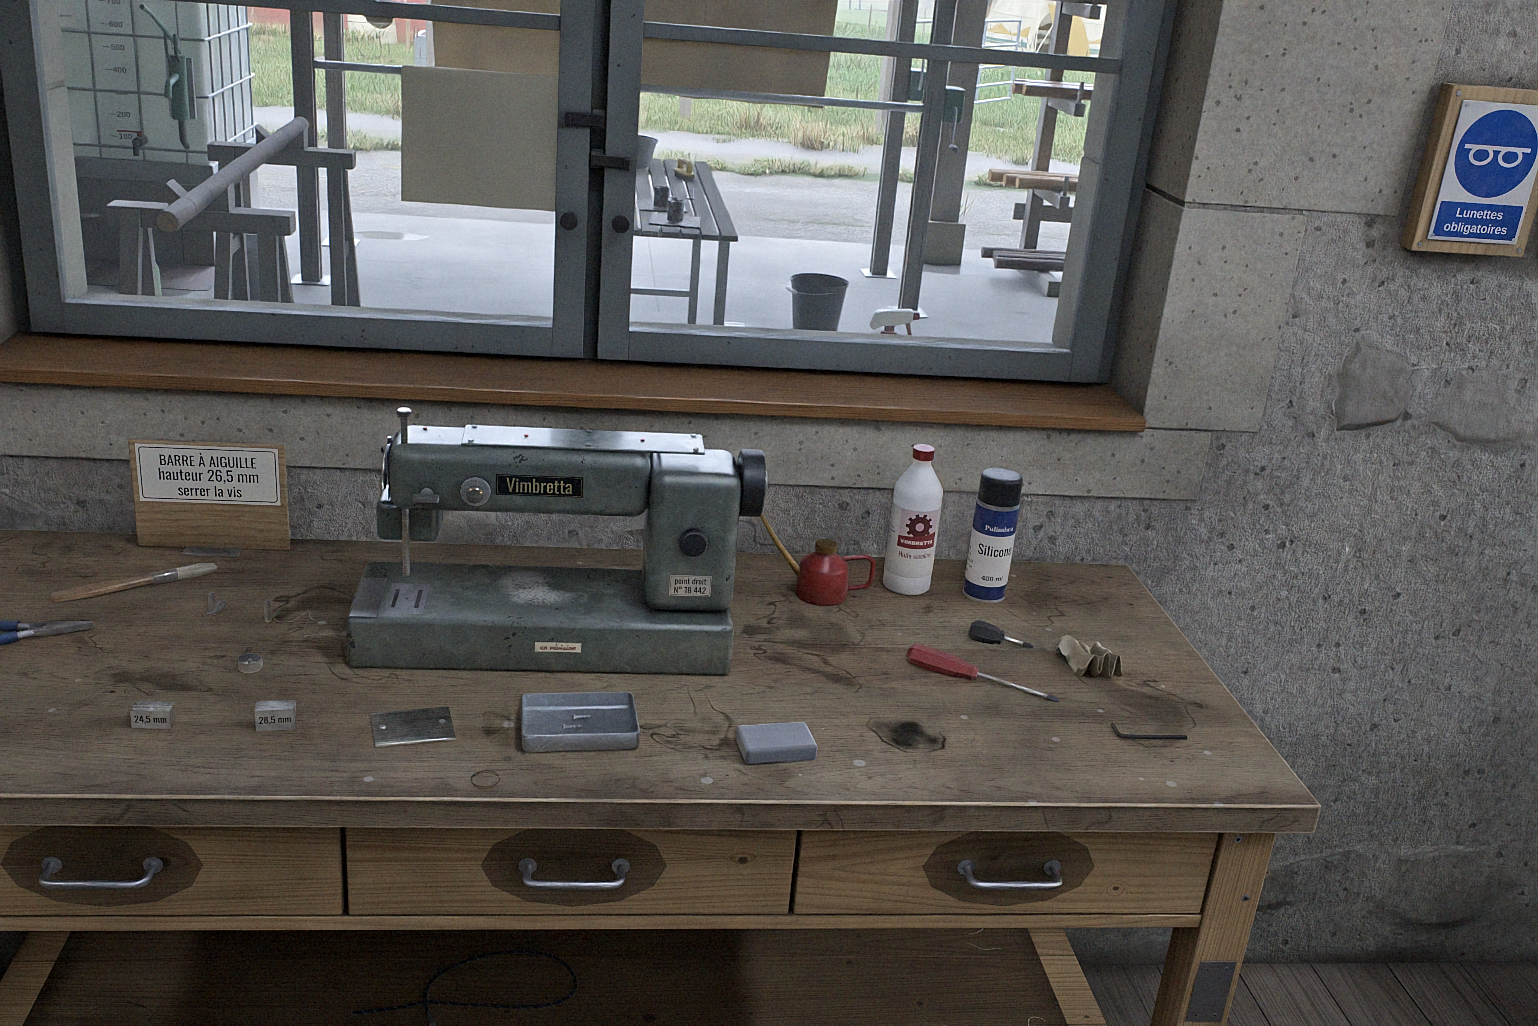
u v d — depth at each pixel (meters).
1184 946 1.878
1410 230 2.233
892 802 1.670
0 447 2.145
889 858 1.741
